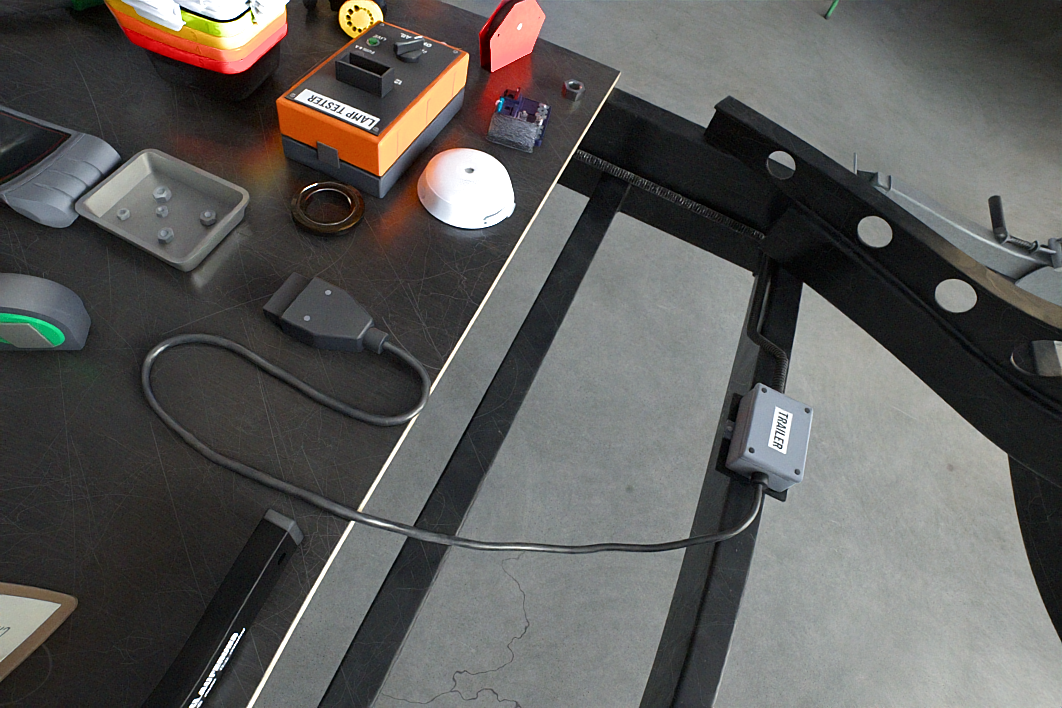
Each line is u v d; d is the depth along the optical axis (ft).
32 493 1.467
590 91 2.891
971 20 9.682
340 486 1.667
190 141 2.222
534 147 2.585
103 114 2.211
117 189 1.974
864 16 9.139
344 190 2.179
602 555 3.607
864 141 6.816
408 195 2.290
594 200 3.168
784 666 3.438
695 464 4.059
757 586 3.687
